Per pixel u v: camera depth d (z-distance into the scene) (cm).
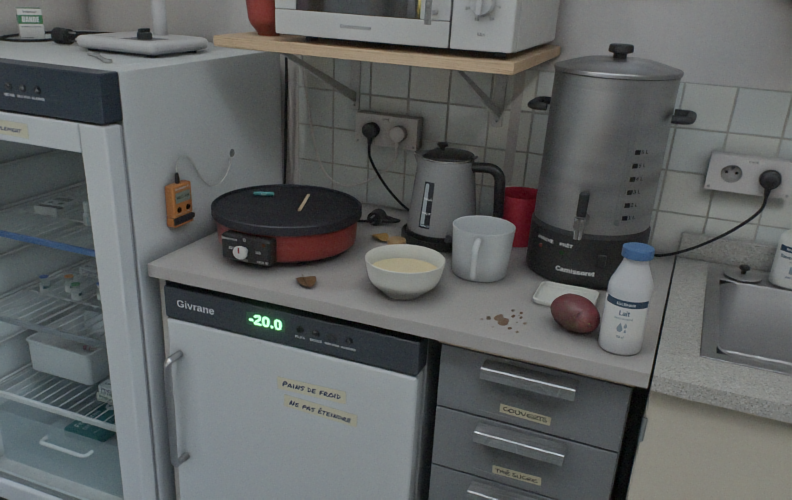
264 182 186.2
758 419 114.4
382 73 177.8
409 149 178.3
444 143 159.8
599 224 140.1
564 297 126.3
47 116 139.3
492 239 142.0
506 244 144.2
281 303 138.9
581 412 127.4
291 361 144.5
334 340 138.4
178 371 157.3
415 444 142.7
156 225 151.4
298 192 167.3
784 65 146.1
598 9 155.1
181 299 149.5
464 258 145.4
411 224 164.3
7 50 152.7
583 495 133.3
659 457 123.2
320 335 139.4
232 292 142.4
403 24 132.2
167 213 153.1
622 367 117.4
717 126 154.4
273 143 186.4
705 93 153.0
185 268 146.6
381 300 136.5
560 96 137.5
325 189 169.8
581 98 133.4
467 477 141.9
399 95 178.2
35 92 135.9
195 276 144.5
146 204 147.3
